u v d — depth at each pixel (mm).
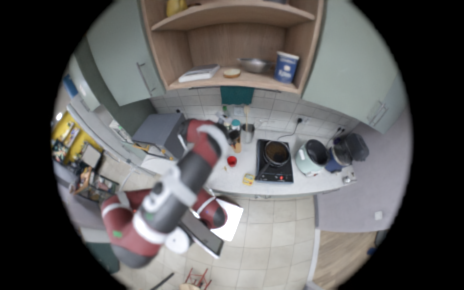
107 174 1298
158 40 194
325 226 663
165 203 124
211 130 234
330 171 577
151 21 112
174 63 338
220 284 402
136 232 72
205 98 722
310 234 786
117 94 331
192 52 423
